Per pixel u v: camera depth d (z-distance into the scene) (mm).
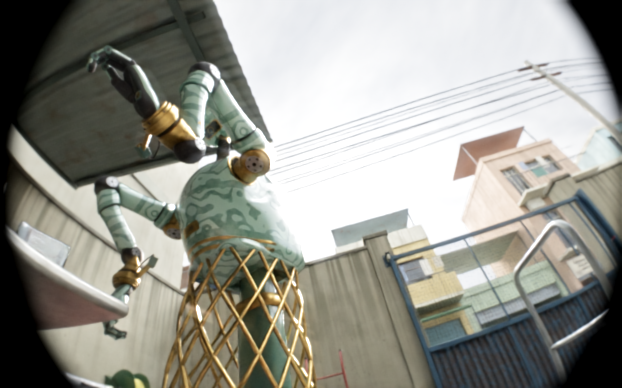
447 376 2434
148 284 3062
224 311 3464
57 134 1984
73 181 2344
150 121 414
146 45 1578
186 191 707
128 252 654
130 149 2185
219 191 677
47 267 259
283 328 638
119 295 575
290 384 558
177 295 3549
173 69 1699
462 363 2481
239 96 1879
